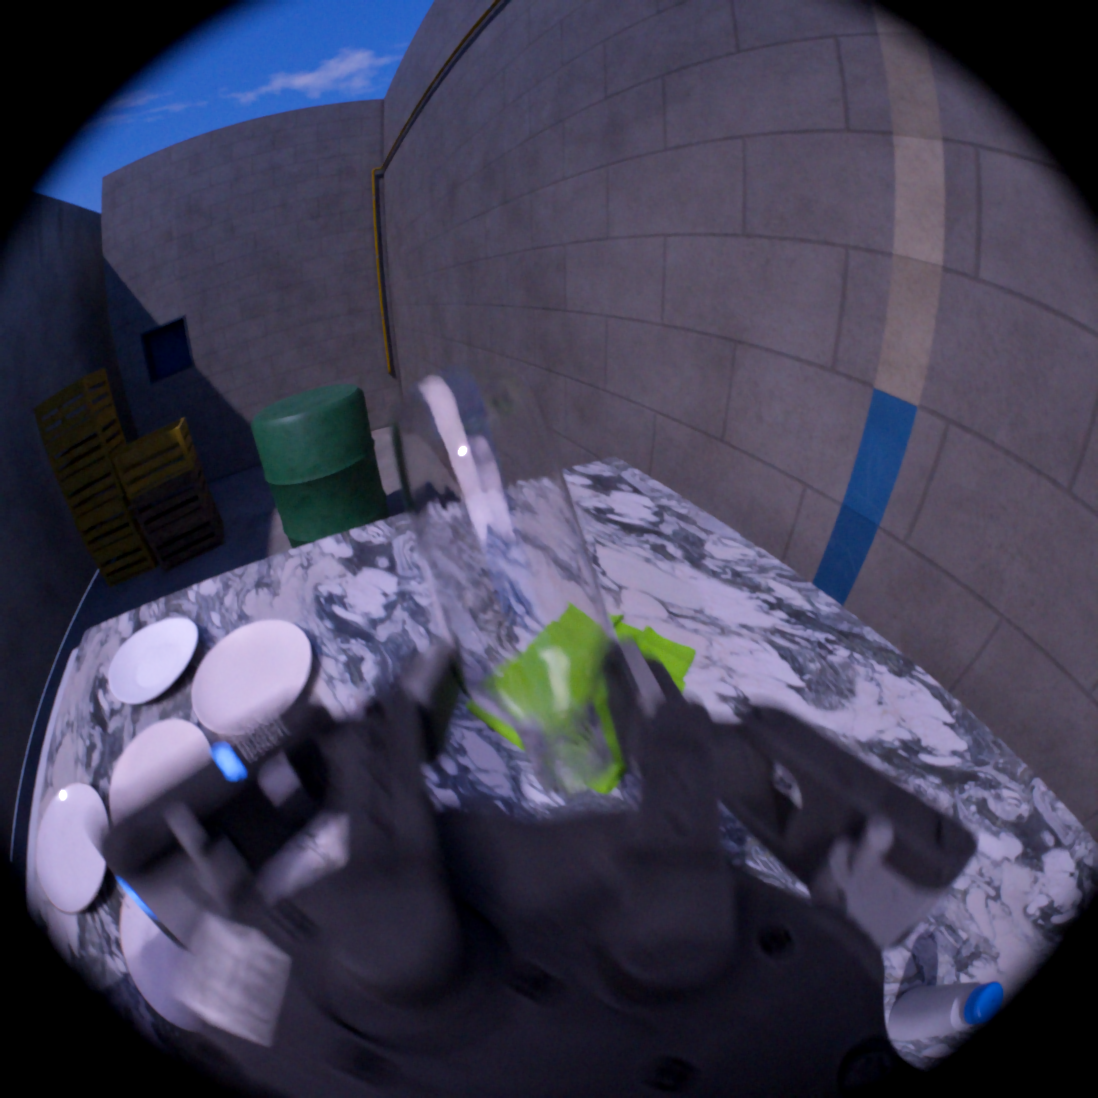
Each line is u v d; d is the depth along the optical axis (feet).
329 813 0.234
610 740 1.337
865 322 1.416
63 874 0.440
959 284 0.918
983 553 1.215
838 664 1.558
